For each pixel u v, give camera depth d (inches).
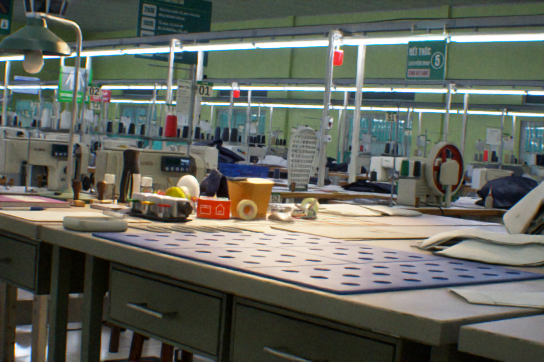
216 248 73.12
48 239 80.75
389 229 106.89
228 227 93.47
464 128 541.97
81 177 208.84
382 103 831.89
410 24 314.37
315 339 61.33
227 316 68.63
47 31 100.93
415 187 255.25
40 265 89.97
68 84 479.77
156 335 74.75
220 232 87.44
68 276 87.19
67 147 204.09
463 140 542.17
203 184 126.29
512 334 46.52
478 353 47.34
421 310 52.26
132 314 77.20
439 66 301.60
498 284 65.48
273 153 714.11
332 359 60.11
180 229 87.95
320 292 56.35
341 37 337.90
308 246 80.20
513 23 283.58
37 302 143.73
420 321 50.27
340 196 294.94
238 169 379.45
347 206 126.51
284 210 118.41
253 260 67.43
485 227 121.07
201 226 91.82
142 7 717.56
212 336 69.28
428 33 305.20
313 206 118.04
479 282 64.91
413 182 255.67
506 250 79.70
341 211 122.77
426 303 54.89
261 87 667.09
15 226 85.57
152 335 75.12
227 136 446.32
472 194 455.92
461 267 72.32
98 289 82.39
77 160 209.79
